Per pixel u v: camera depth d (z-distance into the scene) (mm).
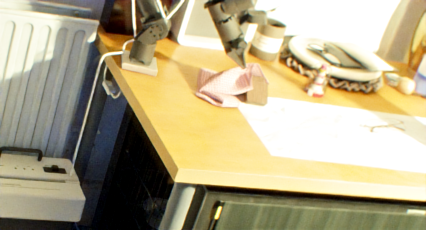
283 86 2521
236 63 2340
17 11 2402
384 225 2328
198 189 2166
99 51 2501
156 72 2356
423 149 2380
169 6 2542
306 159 2155
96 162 2936
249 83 2334
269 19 2677
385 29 2918
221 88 2333
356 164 2198
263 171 2047
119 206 2849
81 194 2503
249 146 2141
